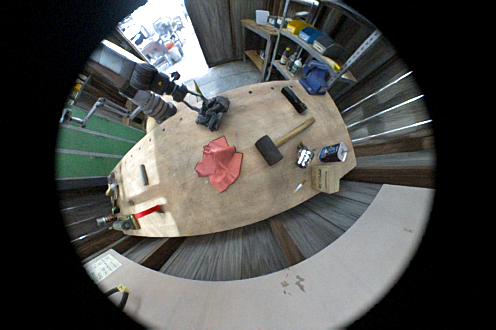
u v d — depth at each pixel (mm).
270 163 285
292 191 326
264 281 89
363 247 51
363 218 95
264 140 270
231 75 1247
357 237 74
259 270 172
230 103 334
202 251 300
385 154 266
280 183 327
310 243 197
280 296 54
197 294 66
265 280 91
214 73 1250
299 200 325
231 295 69
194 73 1253
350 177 358
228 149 294
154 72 87
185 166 328
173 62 1276
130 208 320
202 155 329
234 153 328
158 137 331
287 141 305
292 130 306
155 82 107
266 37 455
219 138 329
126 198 322
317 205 361
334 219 227
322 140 331
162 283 69
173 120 333
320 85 269
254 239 323
